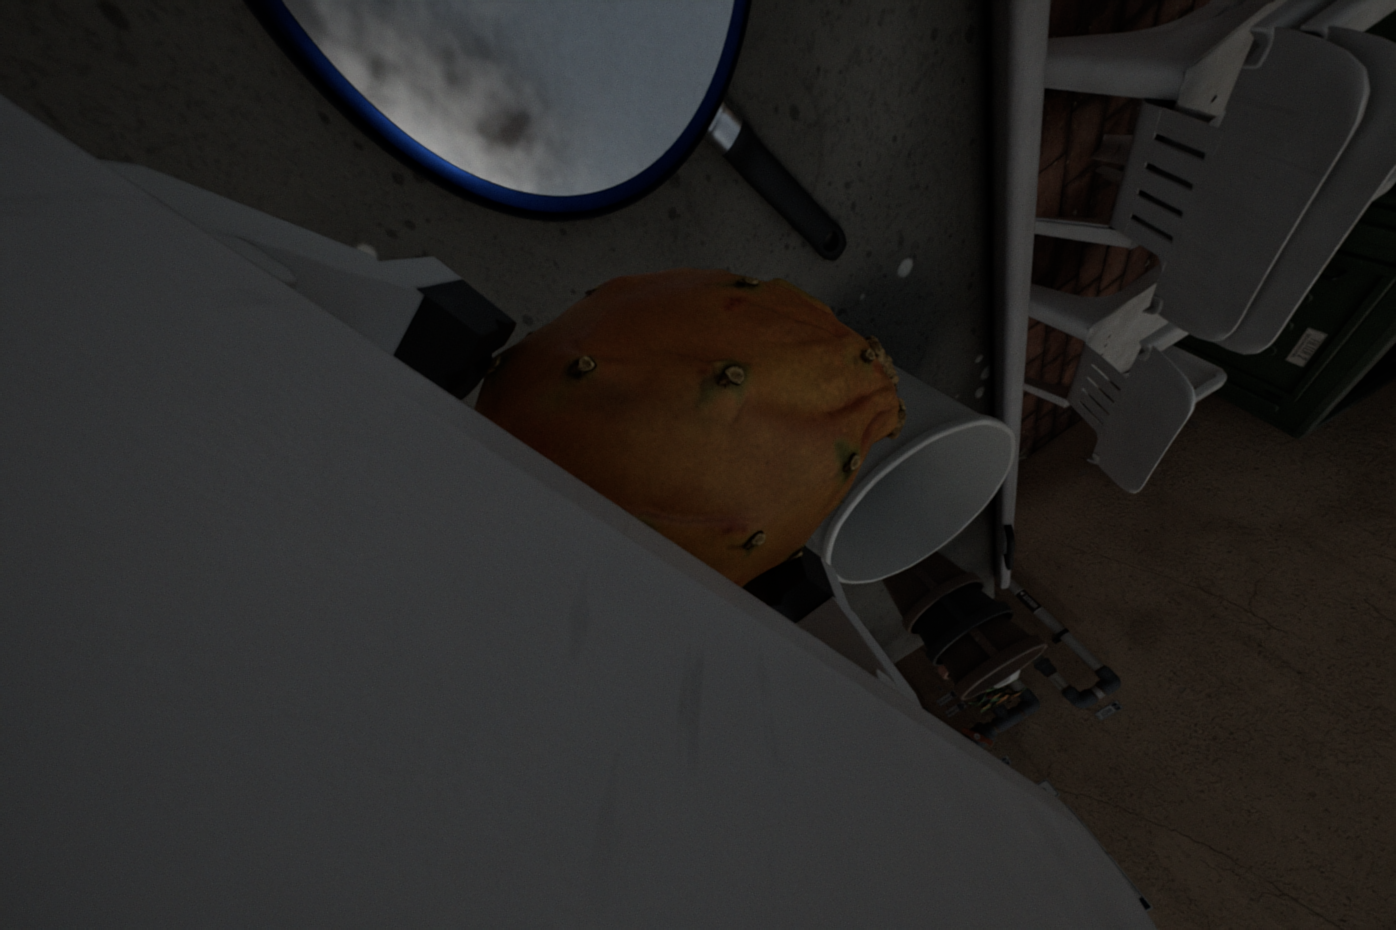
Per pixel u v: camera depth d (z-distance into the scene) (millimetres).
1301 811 1589
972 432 408
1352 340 1527
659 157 252
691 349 68
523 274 289
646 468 66
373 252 253
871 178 338
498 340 75
